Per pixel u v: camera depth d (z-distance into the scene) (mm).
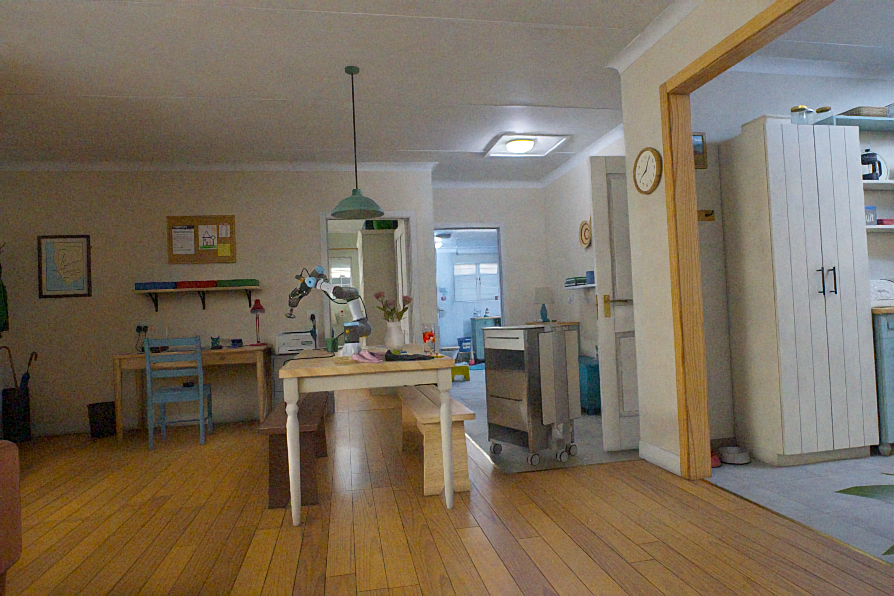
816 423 3140
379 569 2121
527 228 6872
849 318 3207
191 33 2962
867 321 3231
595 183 3688
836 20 3122
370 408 5798
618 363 3686
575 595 1862
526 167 6165
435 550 2270
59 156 4962
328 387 2660
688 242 3047
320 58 3330
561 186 6342
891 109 3683
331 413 5550
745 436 3406
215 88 3684
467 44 3241
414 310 5747
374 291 6722
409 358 2781
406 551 2272
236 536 2506
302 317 5542
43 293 5093
